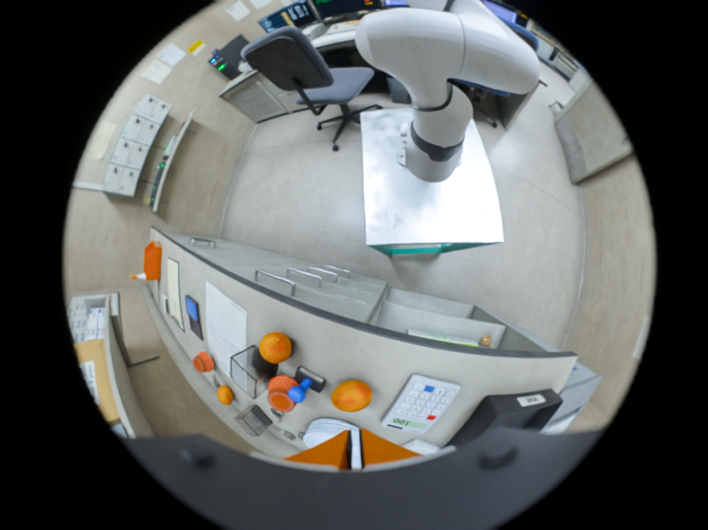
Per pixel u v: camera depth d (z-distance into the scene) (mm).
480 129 925
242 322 327
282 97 1055
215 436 217
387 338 253
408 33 56
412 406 226
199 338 391
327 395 281
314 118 1276
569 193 681
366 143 430
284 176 1338
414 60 92
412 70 109
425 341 251
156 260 503
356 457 212
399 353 248
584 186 525
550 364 164
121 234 385
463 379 221
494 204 351
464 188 371
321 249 1251
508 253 930
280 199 1344
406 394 231
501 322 573
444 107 159
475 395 212
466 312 910
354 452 211
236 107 1069
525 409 130
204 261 376
